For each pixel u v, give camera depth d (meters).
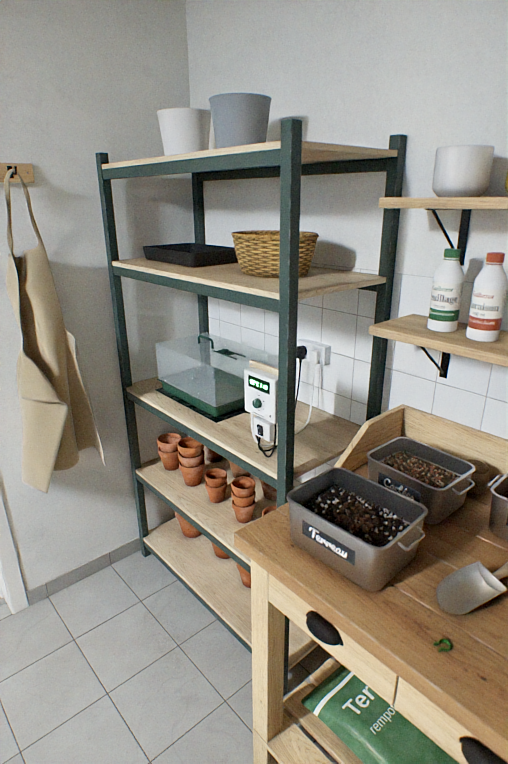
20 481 1.884
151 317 2.078
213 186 1.948
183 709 1.631
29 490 1.919
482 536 1.107
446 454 1.247
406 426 1.495
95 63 1.655
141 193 1.896
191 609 2.035
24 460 1.806
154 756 1.490
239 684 1.715
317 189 1.558
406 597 0.940
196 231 2.049
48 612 2.022
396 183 1.309
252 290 1.248
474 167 1.034
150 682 1.724
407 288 1.398
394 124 1.306
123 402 2.099
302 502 1.111
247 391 1.374
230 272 1.516
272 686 1.289
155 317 2.091
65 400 1.814
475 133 1.157
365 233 1.462
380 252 1.397
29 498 1.928
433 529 1.133
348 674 1.462
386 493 1.084
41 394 1.689
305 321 1.741
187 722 1.589
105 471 2.133
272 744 1.355
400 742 1.255
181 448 1.944
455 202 1.020
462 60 1.137
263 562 1.063
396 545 0.938
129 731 1.562
